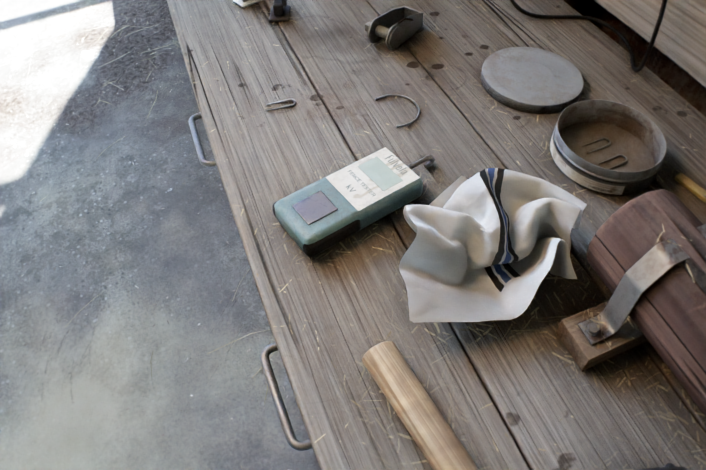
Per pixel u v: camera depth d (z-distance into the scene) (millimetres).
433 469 434
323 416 477
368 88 770
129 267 1672
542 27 866
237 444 1321
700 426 455
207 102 762
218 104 758
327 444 461
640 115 669
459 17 888
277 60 821
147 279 1641
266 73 801
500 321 531
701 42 679
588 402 475
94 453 1306
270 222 620
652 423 459
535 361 503
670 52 733
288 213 590
